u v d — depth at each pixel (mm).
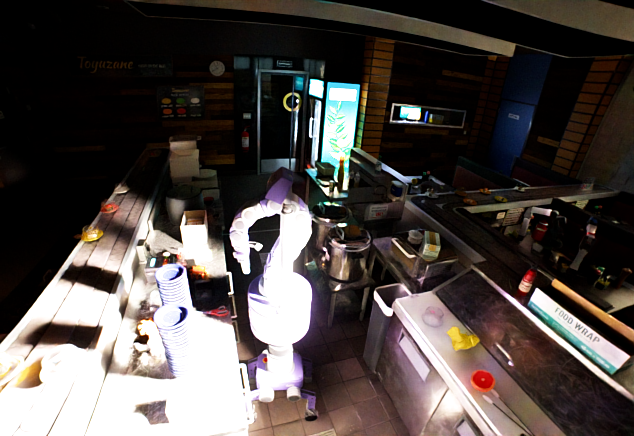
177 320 1165
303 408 2027
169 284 1366
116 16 4269
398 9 2011
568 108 4499
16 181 3810
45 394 991
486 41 3349
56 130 4671
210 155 5837
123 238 1975
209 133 5637
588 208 3972
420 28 3029
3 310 1670
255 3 2451
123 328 1478
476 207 3001
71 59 4304
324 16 2686
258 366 1900
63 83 4420
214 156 5873
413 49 5069
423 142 6045
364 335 2717
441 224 2581
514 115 5495
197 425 1092
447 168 6574
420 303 1837
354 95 5269
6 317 1627
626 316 2466
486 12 1729
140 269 1937
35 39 4079
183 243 2278
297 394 1799
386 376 2025
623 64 3841
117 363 1289
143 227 2228
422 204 2946
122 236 1997
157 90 4957
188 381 1264
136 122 5085
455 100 5842
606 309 1652
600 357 1240
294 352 2099
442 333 1614
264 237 4131
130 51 4549
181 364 1210
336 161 5754
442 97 5712
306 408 1975
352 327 2798
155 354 1366
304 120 6140
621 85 4030
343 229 2594
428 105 5690
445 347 1522
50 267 2062
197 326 1567
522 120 5341
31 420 920
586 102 4225
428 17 2138
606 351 1217
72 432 966
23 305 1693
